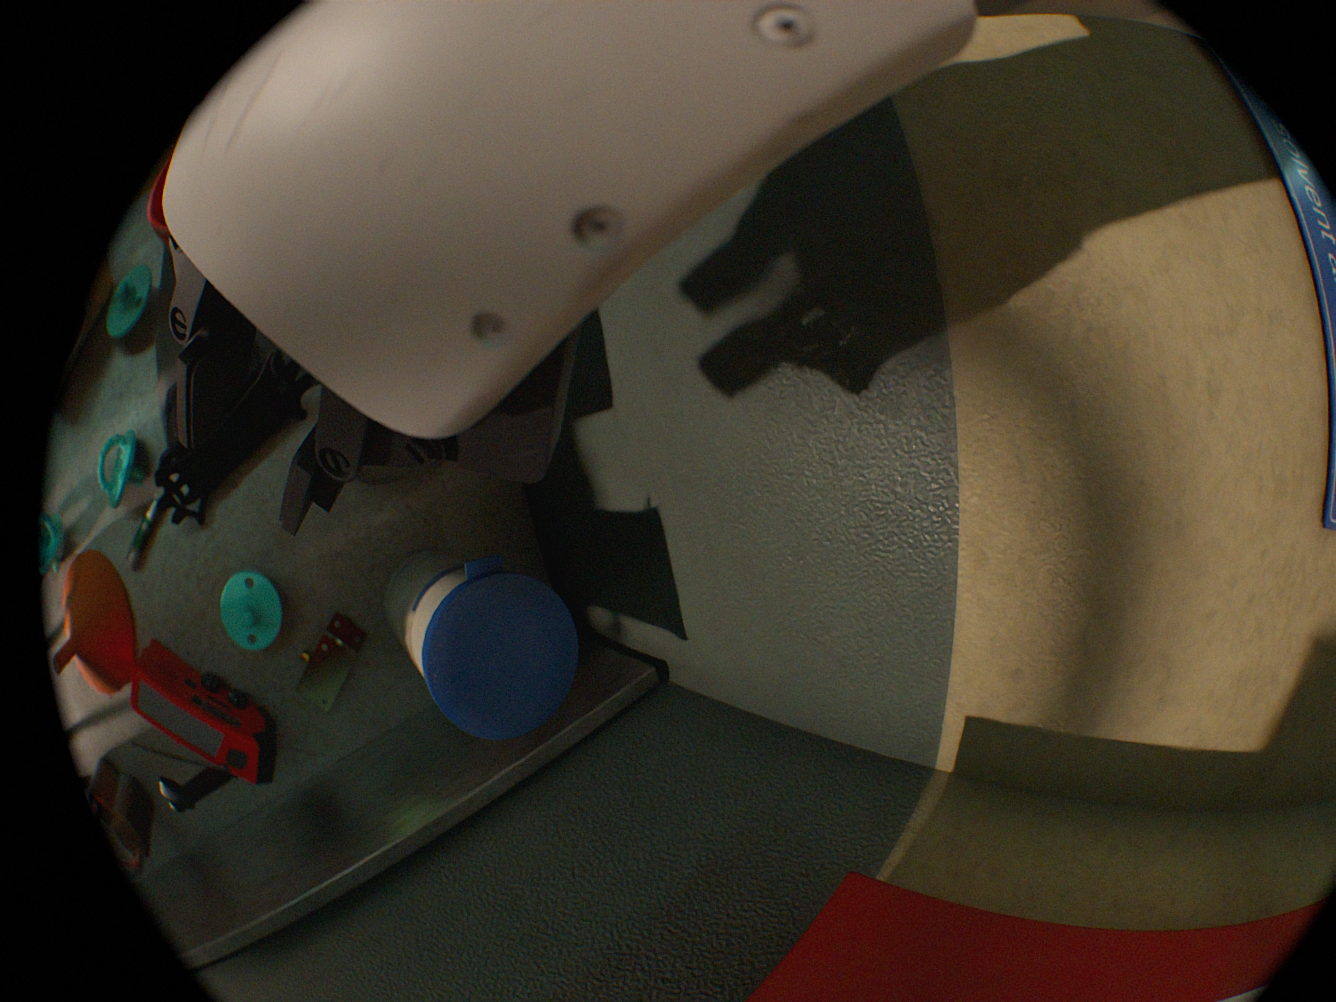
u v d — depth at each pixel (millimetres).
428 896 158
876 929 102
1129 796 147
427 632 177
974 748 202
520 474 87
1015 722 183
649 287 223
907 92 107
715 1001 117
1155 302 92
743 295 193
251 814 150
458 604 184
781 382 200
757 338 198
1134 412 113
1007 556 165
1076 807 163
